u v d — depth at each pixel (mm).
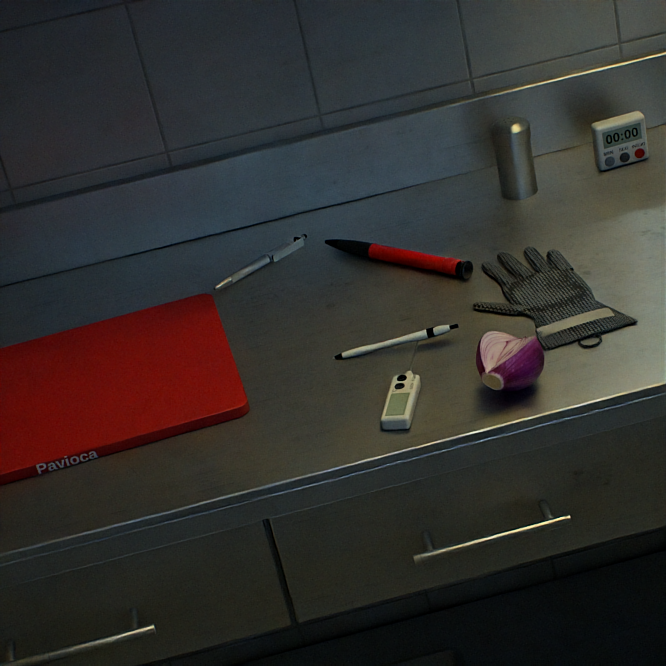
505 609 2579
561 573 2647
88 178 2163
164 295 2099
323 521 1759
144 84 2116
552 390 1773
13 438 1844
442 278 2017
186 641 1801
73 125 2124
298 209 2224
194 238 2215
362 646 2562
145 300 2096
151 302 2089
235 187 2191
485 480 1775
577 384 1775
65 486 1774
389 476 1738
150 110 2135
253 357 1935
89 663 1789
